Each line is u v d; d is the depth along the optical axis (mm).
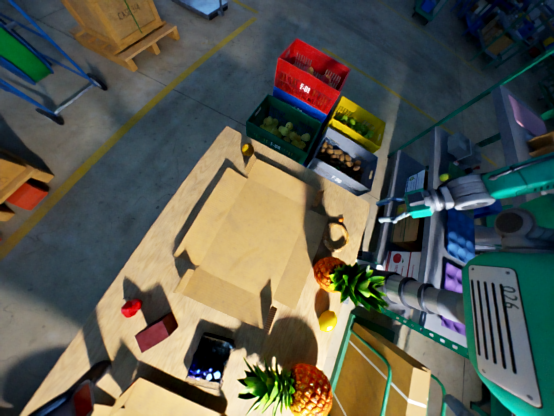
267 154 620
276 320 470
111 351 362
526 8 3601
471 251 971
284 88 1255
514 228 376
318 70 1314
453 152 1196
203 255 471
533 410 265
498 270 368
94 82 1235
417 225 1153
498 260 377
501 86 918
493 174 292
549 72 5335
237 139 610
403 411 665
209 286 447
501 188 280
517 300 324
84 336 357
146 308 405
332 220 604
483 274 394
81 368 340
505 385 303
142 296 410
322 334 486
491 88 958
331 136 1336
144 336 350
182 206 500
